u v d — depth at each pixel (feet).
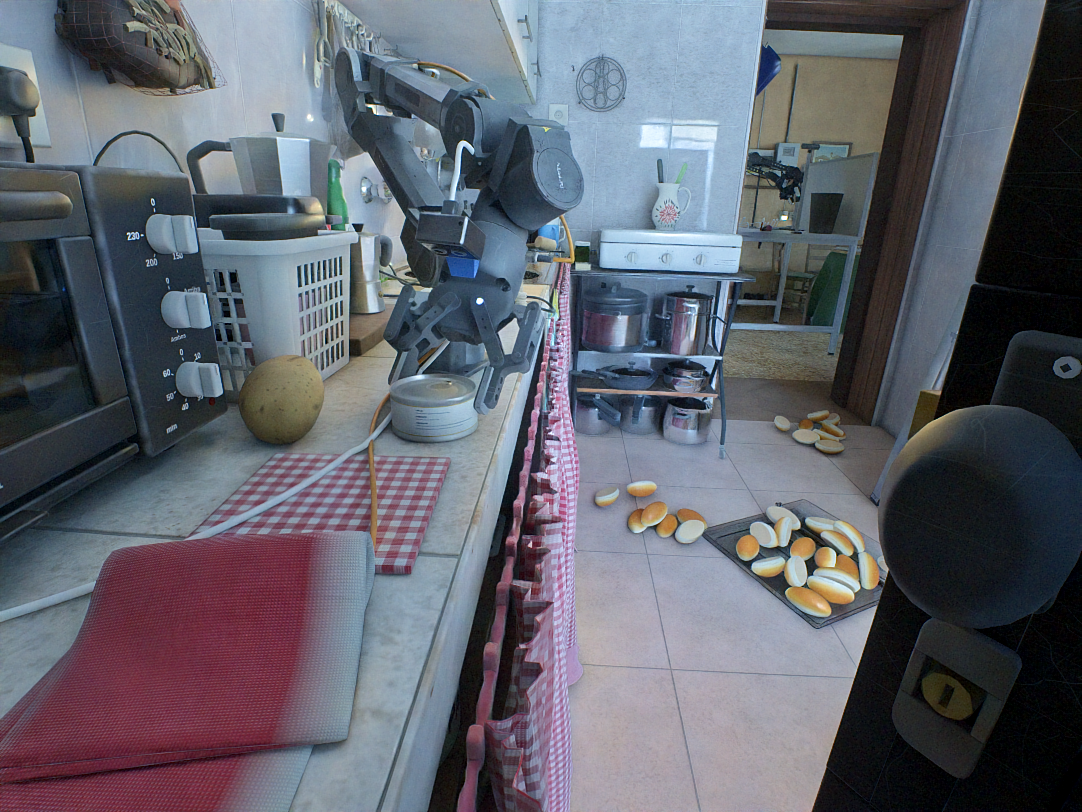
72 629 0.770
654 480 7.165
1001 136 6.696
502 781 0.842
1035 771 0.541
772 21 8.082
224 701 0.650
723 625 4.675
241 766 0.585
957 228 7.478
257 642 0.722
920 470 0.407
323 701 0.662
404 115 2.277
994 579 0.375
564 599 2.159
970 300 0.530
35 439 0.885
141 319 1.107
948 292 7.628
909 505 0.417
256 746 0.601
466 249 1.392
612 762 3.473
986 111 6.959
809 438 8.329
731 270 7.269
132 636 0.715
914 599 0.431
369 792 0.572
